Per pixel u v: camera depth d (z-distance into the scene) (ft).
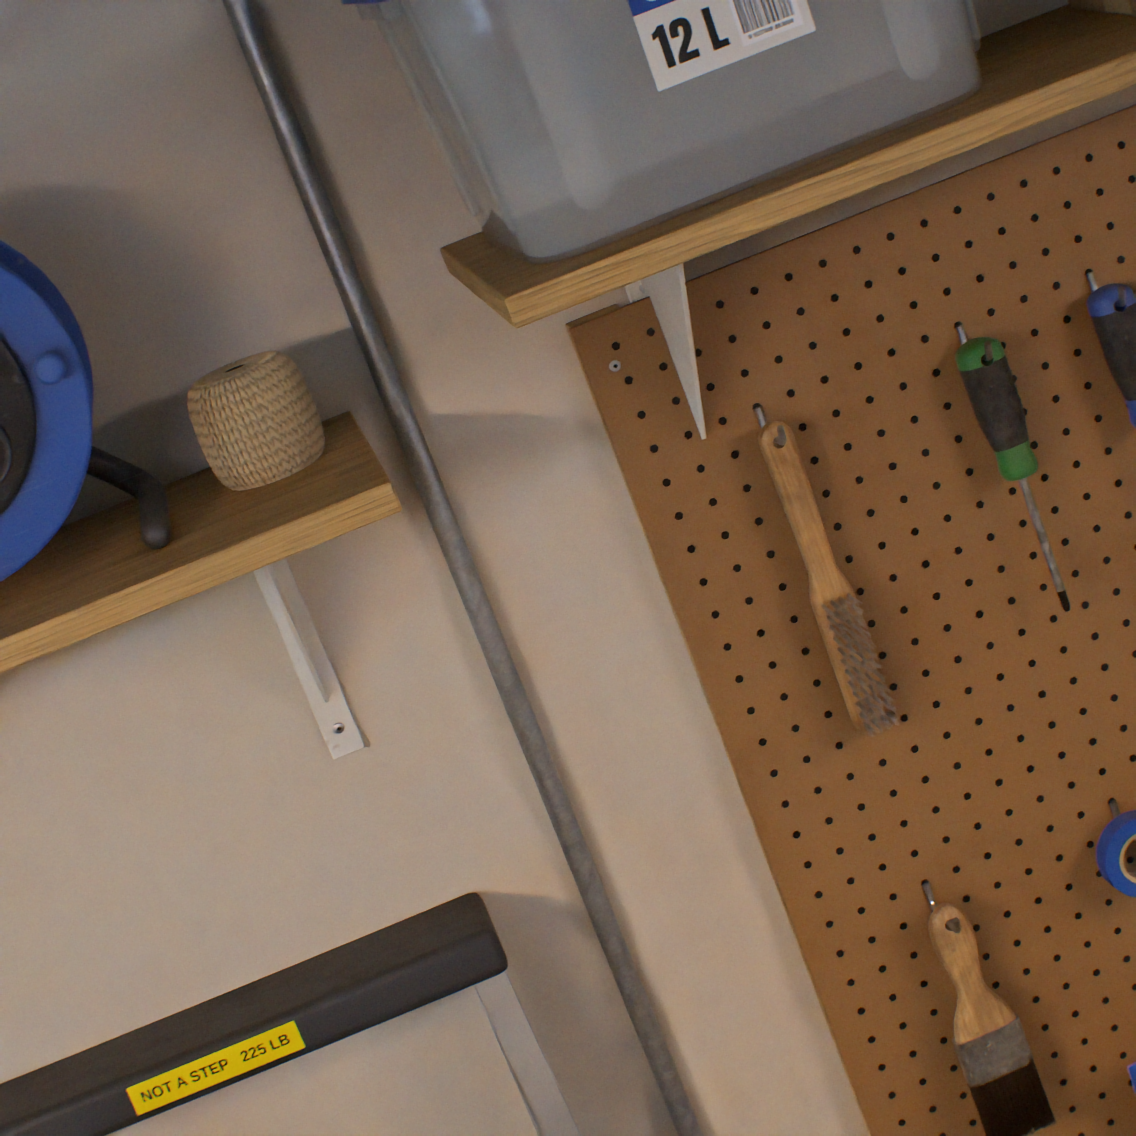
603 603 5.669
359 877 5.710
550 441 5.562
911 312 5.562
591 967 5.865
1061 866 5.941
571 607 5.657
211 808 5.610
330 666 5.559
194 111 5.260
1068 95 4.643
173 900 5.642
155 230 5.301
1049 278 5.603
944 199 5.517
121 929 5.635
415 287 5.430
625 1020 5.912
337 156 5.337
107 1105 5.287
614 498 5.618
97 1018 5.672
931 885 5.888
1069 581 5.777
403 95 5.333
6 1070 5.661
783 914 5.925
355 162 5.346
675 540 5.580
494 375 5.506
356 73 5.304
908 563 5.694
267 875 5.669
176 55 5.227
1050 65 4.833
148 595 4.639
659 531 5.569
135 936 5.645
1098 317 5.519
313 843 5.672
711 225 4.575
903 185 5.578
